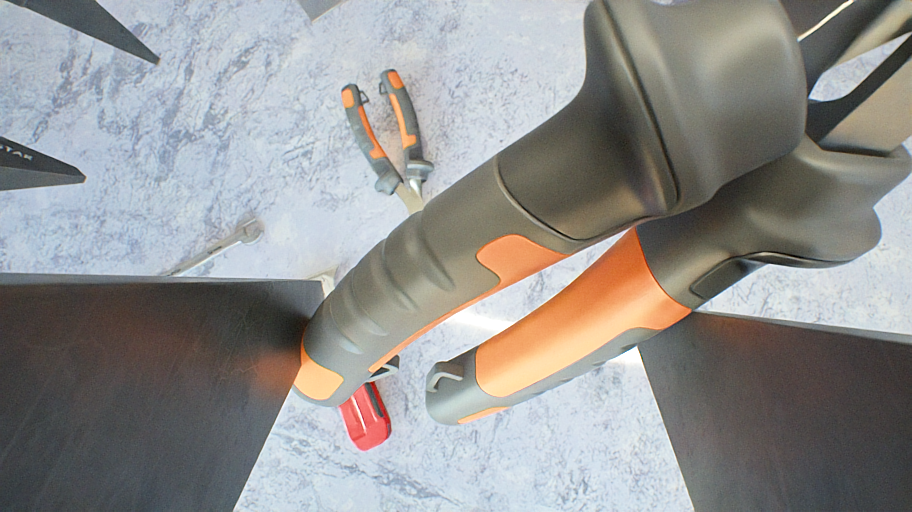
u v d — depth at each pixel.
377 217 0.453
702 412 0.081
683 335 0.091
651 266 0.080
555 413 0.394
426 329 0.087
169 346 0.060
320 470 0.407
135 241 0.476
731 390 0.073
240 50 0.517
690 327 0.088
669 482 0.373
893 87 0.053
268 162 0.480
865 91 0.055
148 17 0.542
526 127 0.458
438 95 0.477
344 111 0.484
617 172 0.056
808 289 0.396
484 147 0.458
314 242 0.454
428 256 0.074
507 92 0.469
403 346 0.093
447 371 0.126
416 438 0.402
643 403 0.389
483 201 0.066
